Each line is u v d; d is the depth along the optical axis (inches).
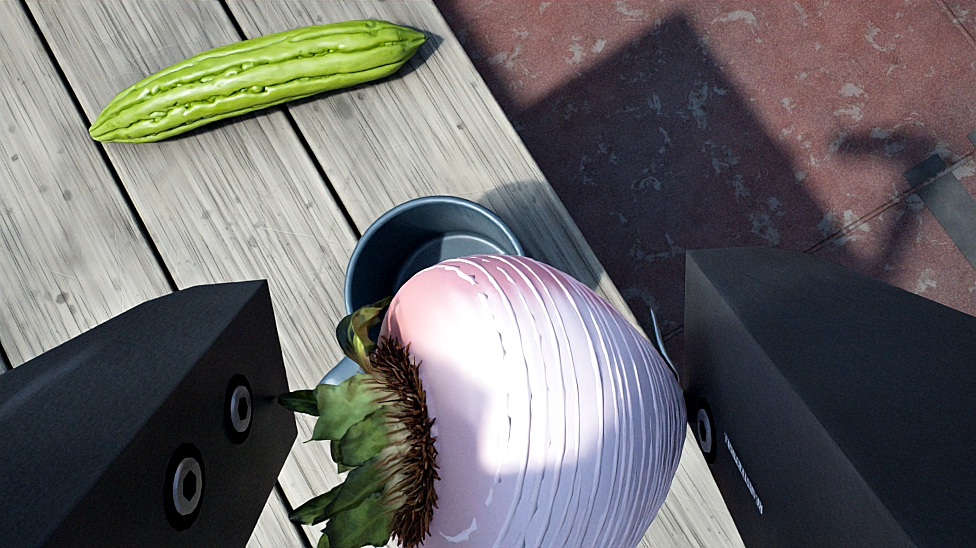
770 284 3.19
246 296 3.58
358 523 2.99
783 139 44.46
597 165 45.69
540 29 47.25
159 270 15.53
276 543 14.49
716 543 13.48
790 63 44.97
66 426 2.53
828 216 43.58
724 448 3.24
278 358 3.89
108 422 2.53
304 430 14.70
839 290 3.08
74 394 2.76
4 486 2.22
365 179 15.19
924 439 2.06
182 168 15.74
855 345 2.61
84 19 16.47
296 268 15.14
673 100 45.60
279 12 15.90
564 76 46.67
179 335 3.20
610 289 14.28
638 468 3.04
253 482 3.43
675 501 13.65
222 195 15.55
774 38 45.28
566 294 3.24
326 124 15.45
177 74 14.40
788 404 2.42
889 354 2.53
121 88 16.15
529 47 47.20
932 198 42.95
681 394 3.82
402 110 15.28
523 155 14.83
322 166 15.39
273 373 3.80
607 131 45.88
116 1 16.43
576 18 47.04
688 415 3.90
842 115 44.20
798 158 44.21
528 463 2.80
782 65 45.02
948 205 42.79
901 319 2.78
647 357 3.43
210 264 15.39
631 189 45.24
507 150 14.89
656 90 45.81
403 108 15.28
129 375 2.87
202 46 16.03
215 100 14.48
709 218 44.43
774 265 3.40
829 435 2.11
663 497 3.42
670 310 44.05
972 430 2.09
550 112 46.49
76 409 2.64
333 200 15.25
